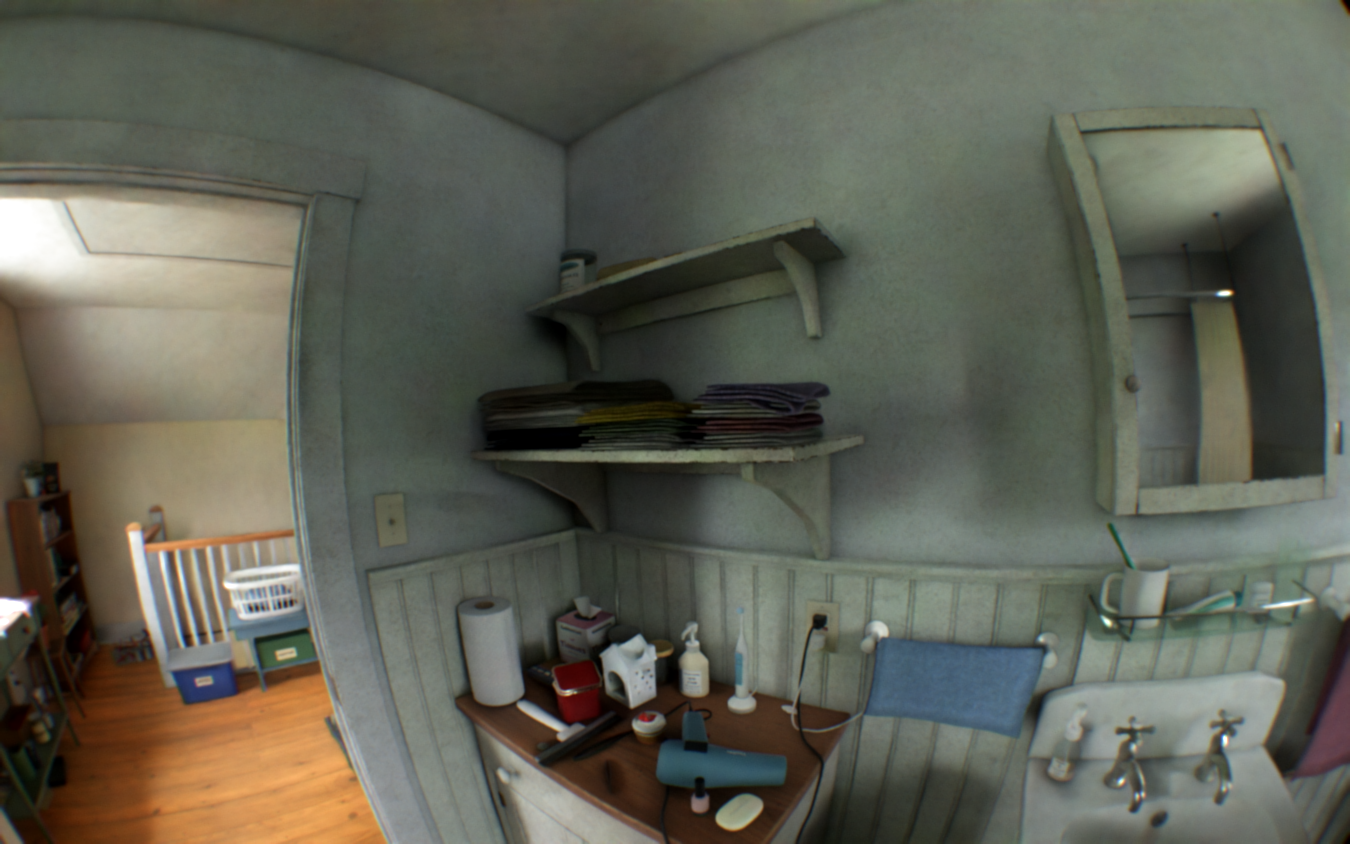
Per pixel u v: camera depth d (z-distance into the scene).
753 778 0.603
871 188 0.781
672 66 0.979
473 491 1.065
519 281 1.193
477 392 1.087
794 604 0.898
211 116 0.518
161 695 1.382
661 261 0.874
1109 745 0.447
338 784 1.293
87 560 1.588
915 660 0.672
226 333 2.293
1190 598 0.413
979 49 0.595
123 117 0.352
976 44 0.596
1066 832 0.356
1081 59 0.466
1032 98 0.554
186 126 0.478
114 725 0.937
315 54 0.672
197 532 2.437
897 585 0.768
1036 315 0.615
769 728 0.790
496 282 1.135
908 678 0.675
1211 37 0.242
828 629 0.842
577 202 1.290
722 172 0.985
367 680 0.779
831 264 0.845
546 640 1.189
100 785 0.551
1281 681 0.220
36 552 0.943
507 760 0.817
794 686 0.892
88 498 1.667
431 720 0.885
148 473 2.133
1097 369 0.526
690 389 1.060
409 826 0.759
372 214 0.858
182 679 1.434
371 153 0.837
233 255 1.517
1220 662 0.345
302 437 0.736
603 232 1.223
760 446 0.595
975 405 0.692
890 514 0.790
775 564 0.917
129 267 1.216
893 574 0.766
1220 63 0.252
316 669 2.234
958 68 0.631
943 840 0.643
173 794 0.795
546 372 1.261
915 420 0.760
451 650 0.960
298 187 0.697
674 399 1.089
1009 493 0.654
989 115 0.615
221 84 0.514
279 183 0.661
